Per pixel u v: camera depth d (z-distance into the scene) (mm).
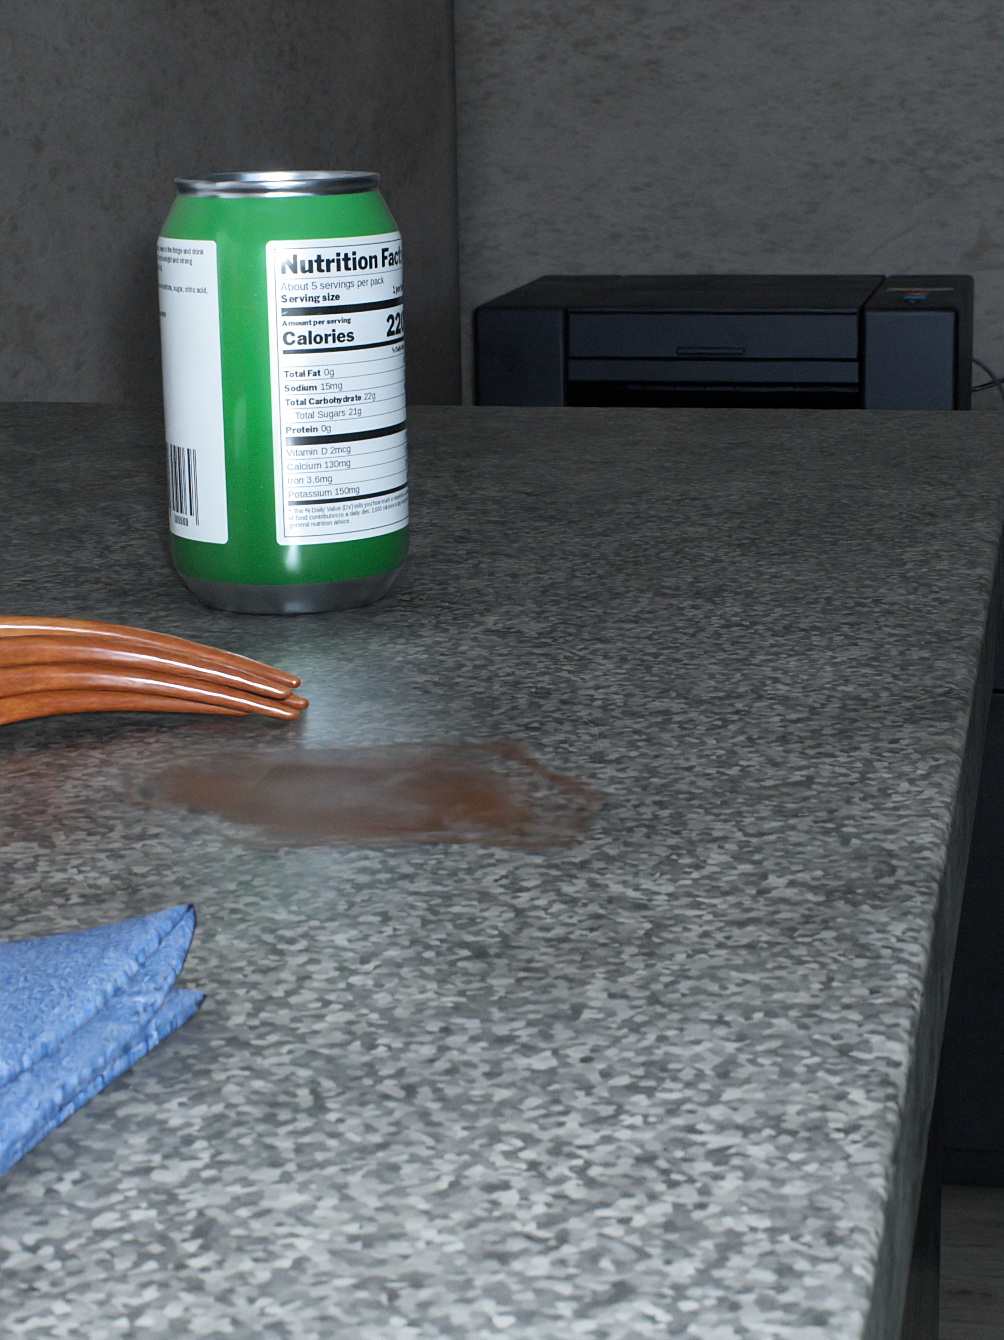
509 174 2866
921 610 729
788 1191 366
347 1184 371
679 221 2841
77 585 784
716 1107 395
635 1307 334
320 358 717
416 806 552
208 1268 346
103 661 613
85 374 1816
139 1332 330
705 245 2841
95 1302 338
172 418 736
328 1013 436
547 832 533
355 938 472
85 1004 406
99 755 596
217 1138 387
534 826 537
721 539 836
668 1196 365
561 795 559
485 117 2858
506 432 1070
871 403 2404
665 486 936
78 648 611
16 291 1694
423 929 476
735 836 528
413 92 2679
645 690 646
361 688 653
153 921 432
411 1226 357
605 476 959
